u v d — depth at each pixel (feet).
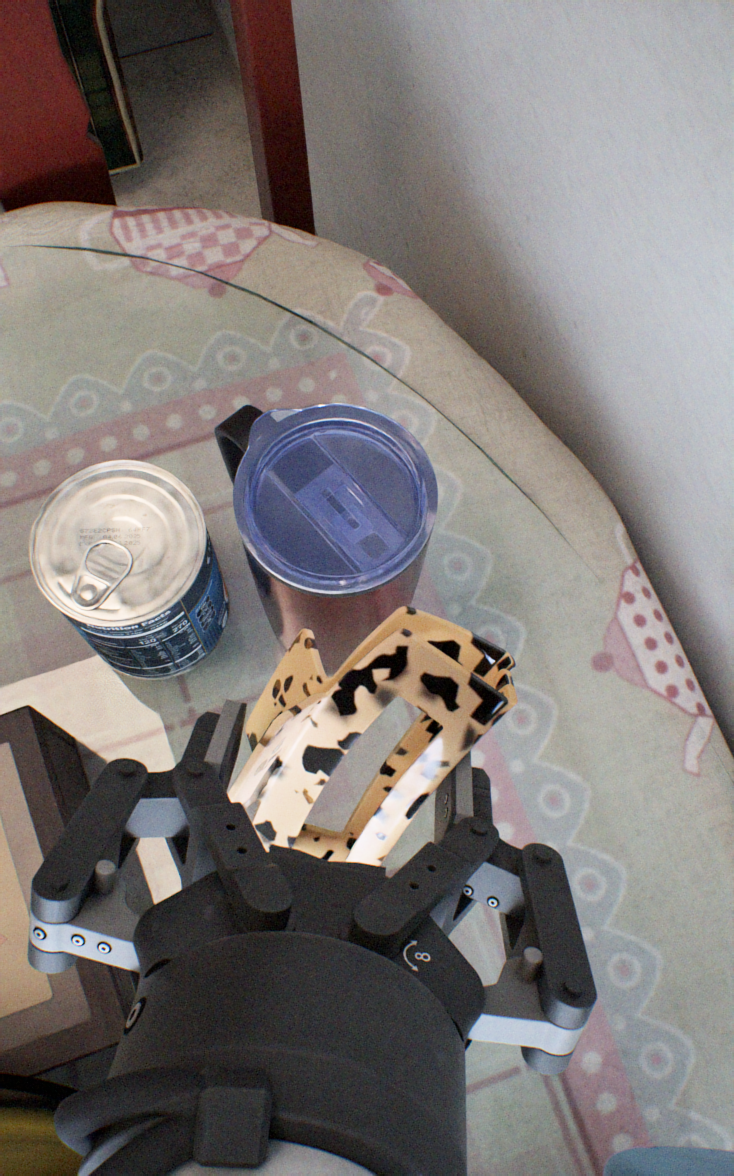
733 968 1.811
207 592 1.752
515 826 1.898
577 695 1.976
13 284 2.258
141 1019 0.666
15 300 2.247
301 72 4.066
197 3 5.794
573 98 1.933
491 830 0.957
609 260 2.019
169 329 2.228
